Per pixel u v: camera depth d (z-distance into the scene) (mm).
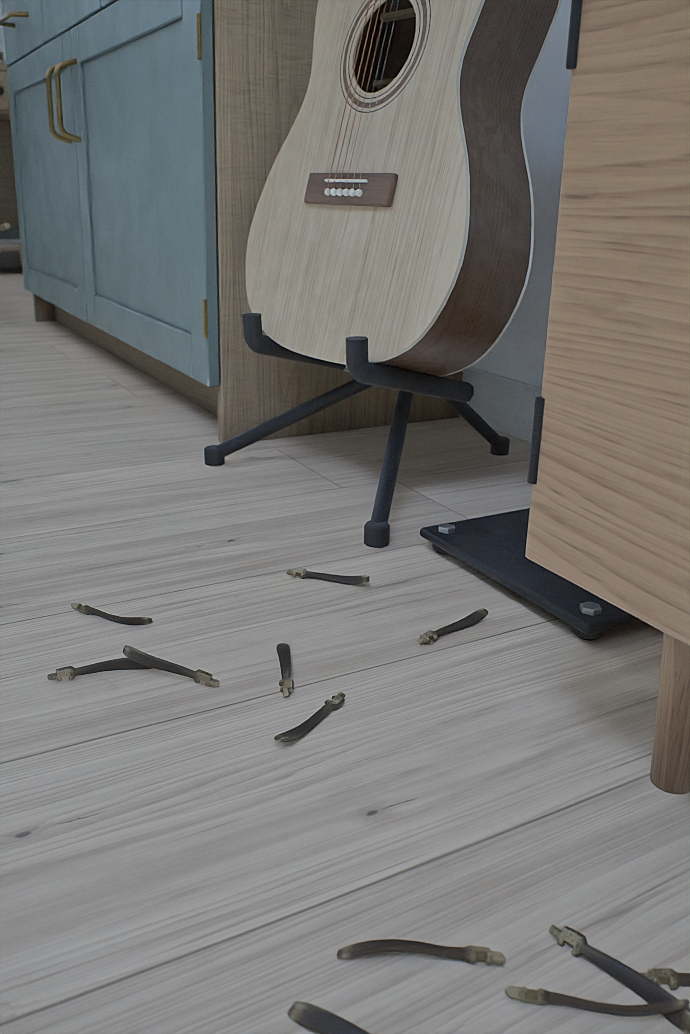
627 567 458
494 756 566
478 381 1368
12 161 3633
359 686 643
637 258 422
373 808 516
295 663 672
